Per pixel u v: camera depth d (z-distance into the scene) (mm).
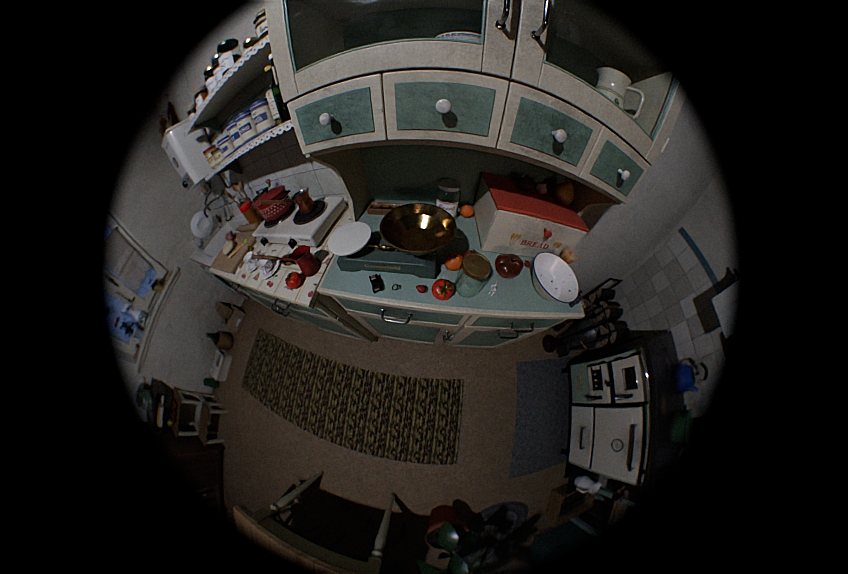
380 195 695
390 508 310
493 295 432
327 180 635
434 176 591
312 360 1005
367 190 664
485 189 493
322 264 494
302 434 644
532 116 167
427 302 422
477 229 588
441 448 684
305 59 120
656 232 385
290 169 568
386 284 453
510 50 85
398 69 143
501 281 459
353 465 569
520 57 90
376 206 663
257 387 769
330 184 655
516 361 1024
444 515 287
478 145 244
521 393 872
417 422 801
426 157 528
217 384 614
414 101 188
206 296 751
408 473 566
